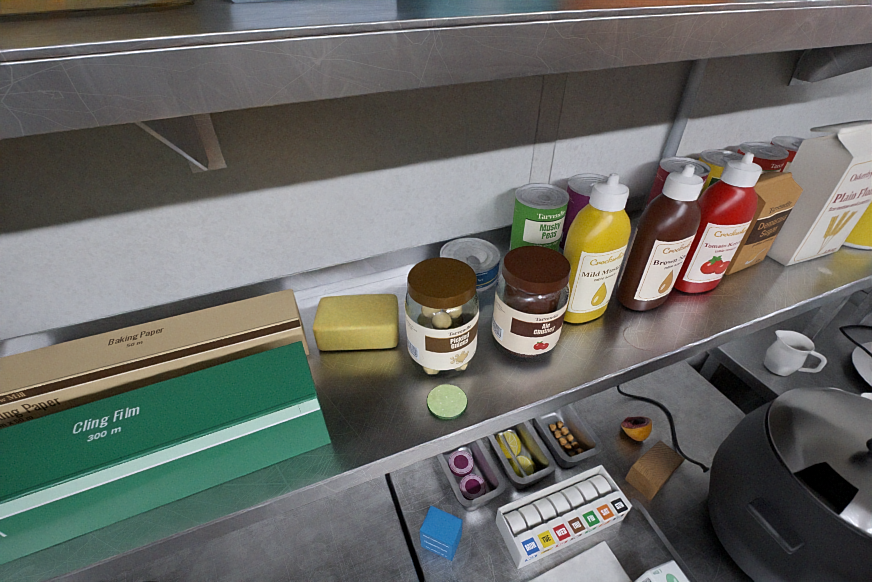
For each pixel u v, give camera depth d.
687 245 0.499
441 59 0.204
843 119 0.863
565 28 0.218
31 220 0.431
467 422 0.427
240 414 0.349
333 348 0.500
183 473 0.351
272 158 0.487
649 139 0.691
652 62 0.250
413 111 0.517
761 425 0.722
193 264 0.525
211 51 0.168
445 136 0.552
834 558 0.600
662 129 0.689
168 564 0.813
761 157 0.695
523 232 0.597
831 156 0.542
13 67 0.149
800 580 0.652
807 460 0.633
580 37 0.224
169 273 0.520
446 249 0.619
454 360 0.451
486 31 0.204
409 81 0.205
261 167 0.488
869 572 0.580
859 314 1.225
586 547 0.830
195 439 0.333
